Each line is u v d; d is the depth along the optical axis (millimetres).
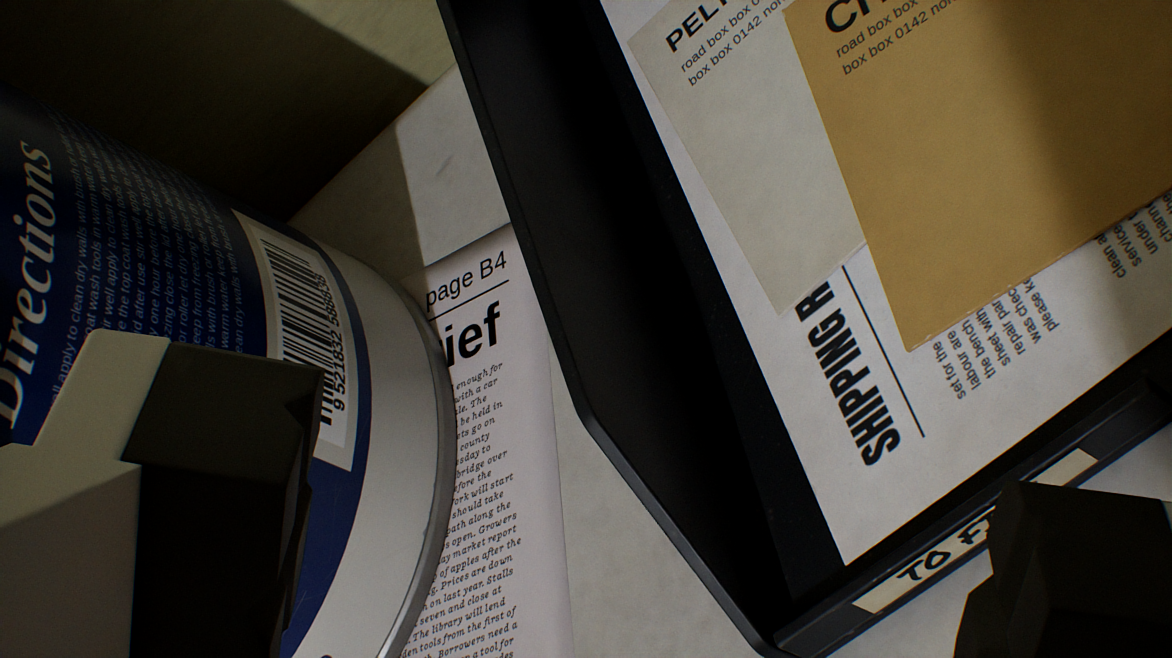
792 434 508
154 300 520
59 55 631
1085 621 124
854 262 513
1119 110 474
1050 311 472
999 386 475
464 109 637
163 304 522
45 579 117
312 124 683
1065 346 467
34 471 118
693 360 536
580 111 581
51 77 637
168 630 127
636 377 506
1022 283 480
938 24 514
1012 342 476
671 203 559
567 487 561
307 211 670
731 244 540
